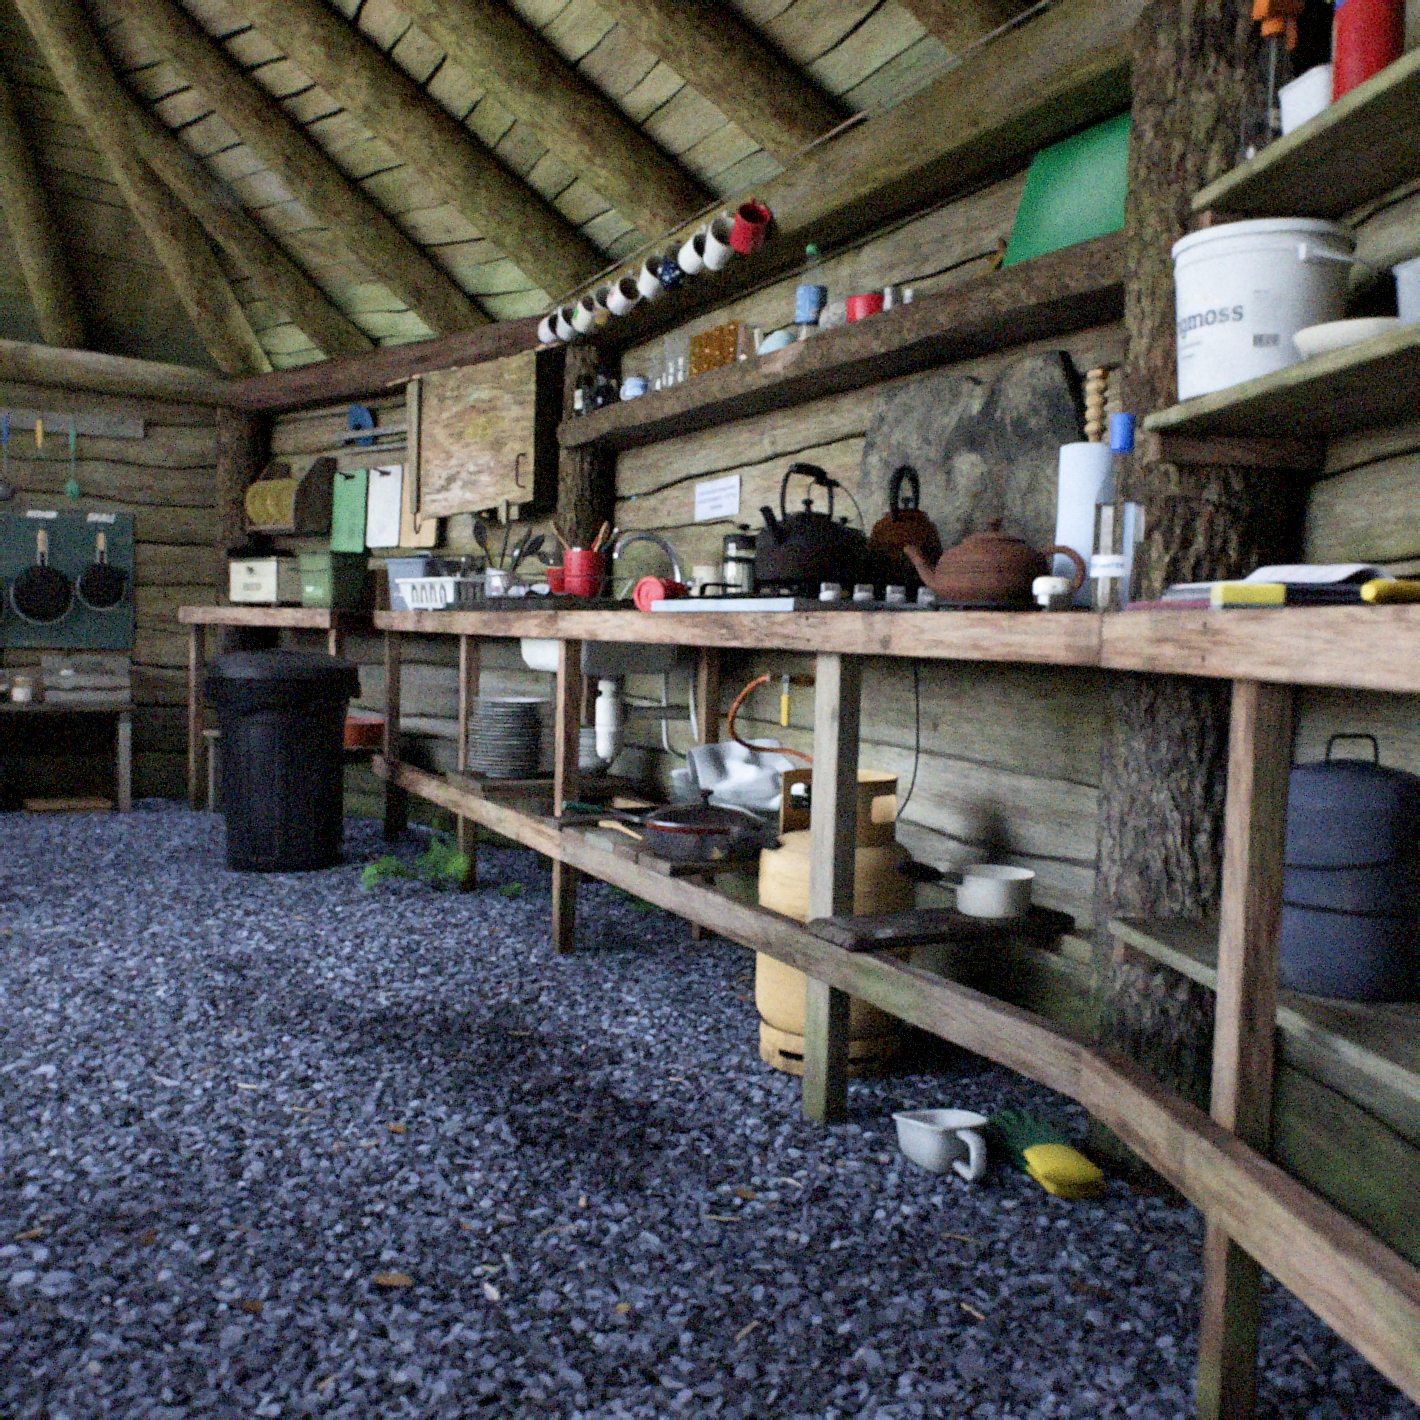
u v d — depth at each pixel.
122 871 4.556
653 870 2.934
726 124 3.643
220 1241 1.893
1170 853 2.113
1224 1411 1.477
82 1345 1.617
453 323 5.168
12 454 5.981
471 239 4.917
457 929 3.855
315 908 4.061
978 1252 1.915
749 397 3.508
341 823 5.253
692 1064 2.701
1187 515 2.079
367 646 5.850
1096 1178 2.083
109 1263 1.818
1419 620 1.089
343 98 4.125
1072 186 2.568
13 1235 1.892
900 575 2.660
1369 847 1.618
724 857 2.897
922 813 3.102
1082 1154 2.290
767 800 3.319
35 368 5.821
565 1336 1.659
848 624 2.236
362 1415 1.499
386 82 4.124
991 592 2.251
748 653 3.850
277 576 5.819
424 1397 1.523
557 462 4.760
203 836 5.348
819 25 3.122
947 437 2.932
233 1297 1.734
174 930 3.763
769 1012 2.692
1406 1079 1.369
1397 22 1.703
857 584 2.743
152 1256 1.841
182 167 5.007
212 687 4.563
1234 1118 1.457
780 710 3.686
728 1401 1.537
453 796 4.289
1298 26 2.041
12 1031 2.794
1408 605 1.179
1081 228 2.506
